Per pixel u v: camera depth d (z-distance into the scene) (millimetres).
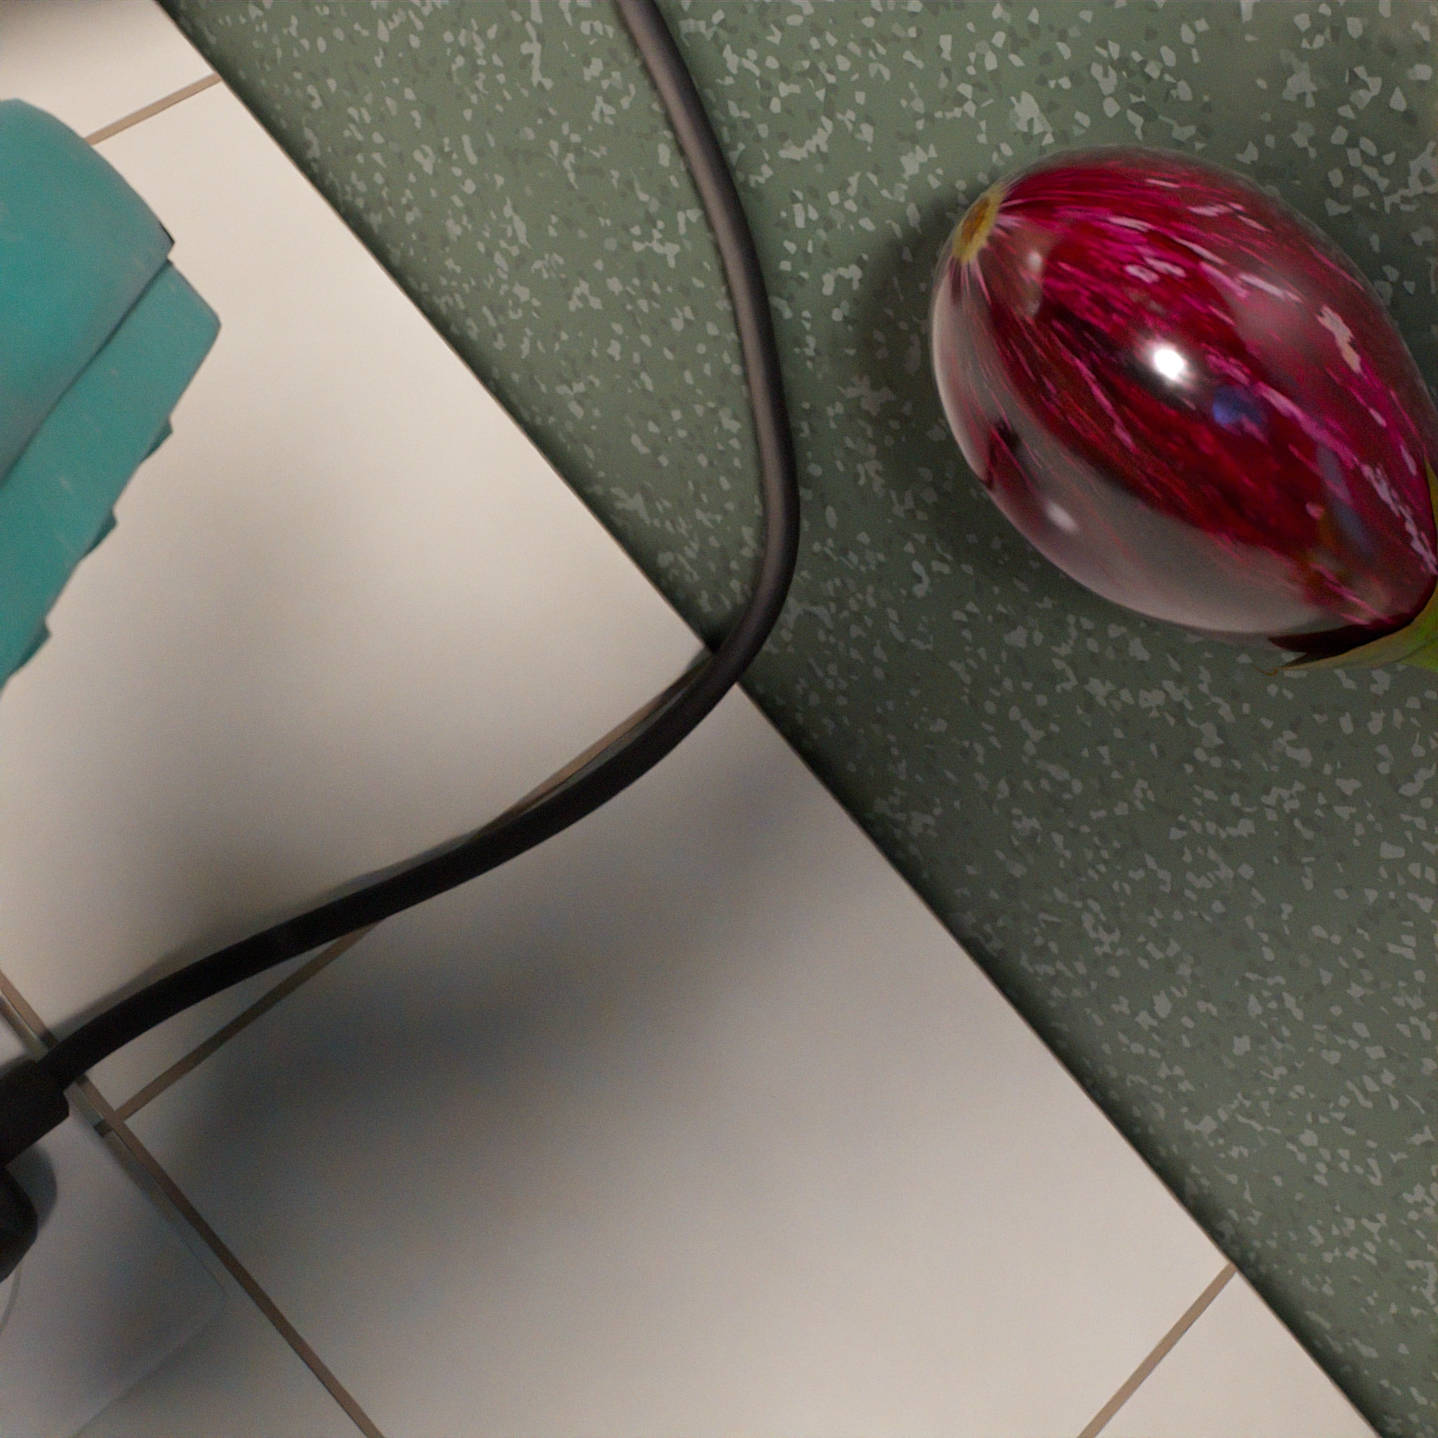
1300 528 349
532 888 481
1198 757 450
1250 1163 495
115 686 463
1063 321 342
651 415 498
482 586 503
